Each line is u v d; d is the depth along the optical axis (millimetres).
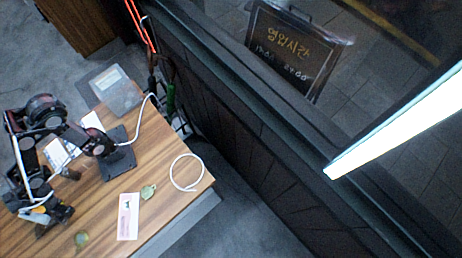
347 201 561
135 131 830
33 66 2107
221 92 784
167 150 802
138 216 712
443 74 241
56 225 691
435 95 226
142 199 734
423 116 253
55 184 746
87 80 2020
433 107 236
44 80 2034
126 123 843
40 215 578
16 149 413
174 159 789
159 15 821
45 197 578
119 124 841
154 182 757
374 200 529
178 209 723
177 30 789
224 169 1706
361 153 395
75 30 1877
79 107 1912
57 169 670
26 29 2332
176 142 814
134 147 805
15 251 650
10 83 2026
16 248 654
